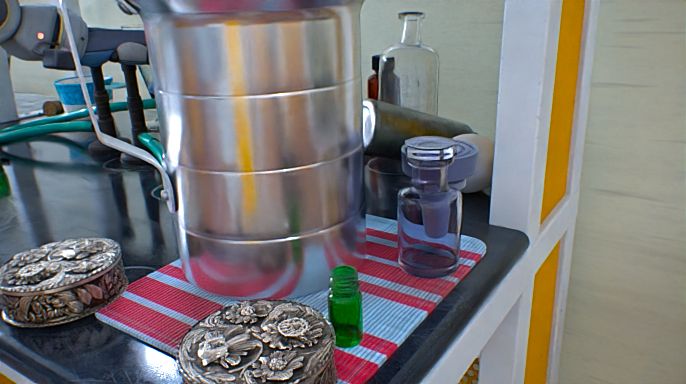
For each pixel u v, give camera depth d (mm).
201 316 403
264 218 390
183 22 352
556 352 742
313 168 390
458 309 406
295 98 368
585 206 723
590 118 686
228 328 331
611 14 639
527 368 647
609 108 671
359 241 448
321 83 376
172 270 470
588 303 761
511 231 522
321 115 382
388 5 1059
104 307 419
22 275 404
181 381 342
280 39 353
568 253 699
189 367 302
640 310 725
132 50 636
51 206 630
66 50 573
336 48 378
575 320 779
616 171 689
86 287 406
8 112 1052
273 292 411
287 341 319
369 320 389
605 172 696
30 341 387
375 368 342
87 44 611
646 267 704
